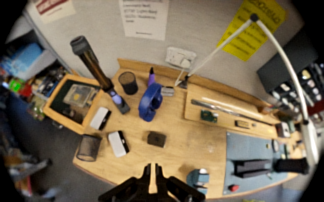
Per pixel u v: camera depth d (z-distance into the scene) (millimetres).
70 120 472
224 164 350
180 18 259
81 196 694
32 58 333
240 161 326
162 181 100
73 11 229
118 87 483
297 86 97
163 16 263
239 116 455
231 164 347
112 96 316
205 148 381
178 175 323
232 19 201
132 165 325
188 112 436
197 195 72
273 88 234
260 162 297
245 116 460
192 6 211
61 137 987
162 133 397
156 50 414
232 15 190
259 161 300
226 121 434
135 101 455
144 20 287
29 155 652
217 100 489
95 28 329
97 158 317
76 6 211
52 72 570
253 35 210
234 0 146
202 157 362
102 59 536
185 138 396
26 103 1016
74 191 700
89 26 317
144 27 315
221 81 482
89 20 287
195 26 271
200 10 215
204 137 404
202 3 193
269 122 464
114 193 72
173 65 478
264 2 100
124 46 421
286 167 241
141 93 479
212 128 428
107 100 441
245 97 508
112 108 425
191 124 428
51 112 469
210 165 347
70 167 837
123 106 402
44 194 500
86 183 795
